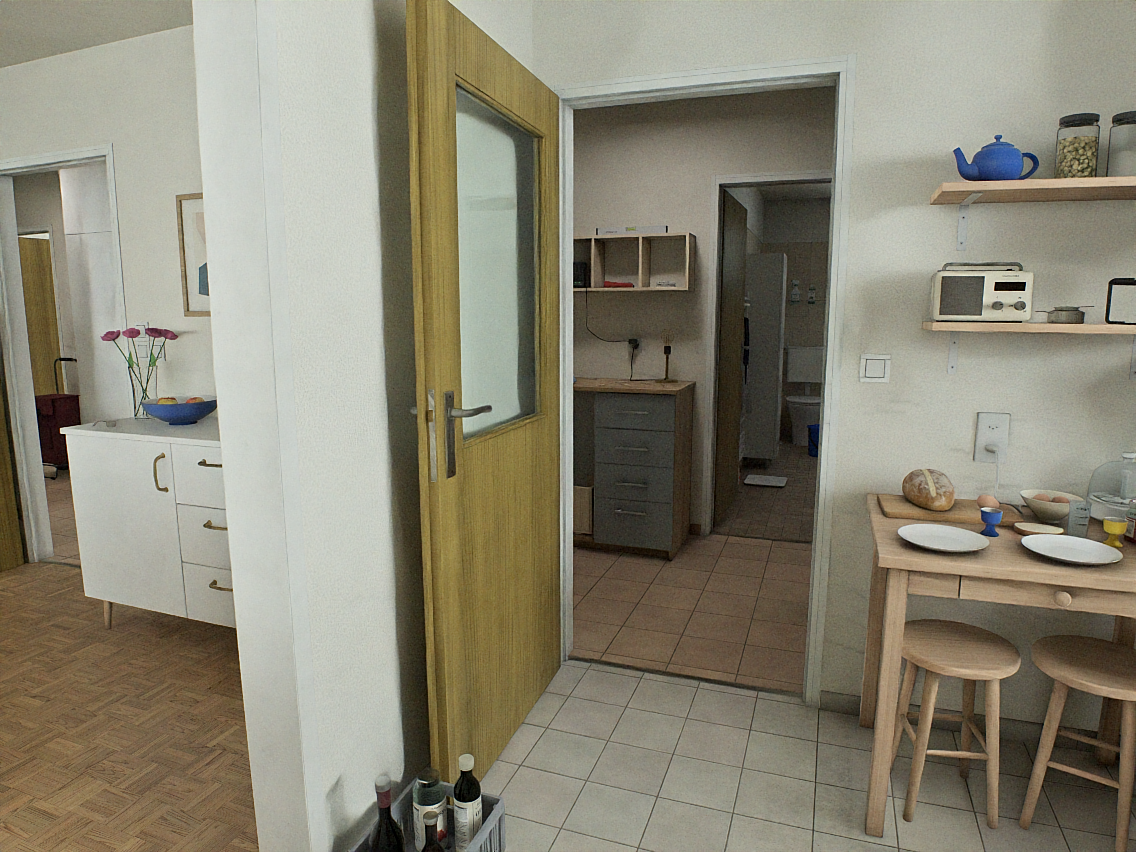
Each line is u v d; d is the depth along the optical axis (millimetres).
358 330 1541
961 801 1845
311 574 1439
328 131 1410
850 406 2142
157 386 3102
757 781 1945
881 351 2089
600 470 3748
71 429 2655
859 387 2125
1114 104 1800
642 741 2136
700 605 3144
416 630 1834
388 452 1674
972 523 1831
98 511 2688
